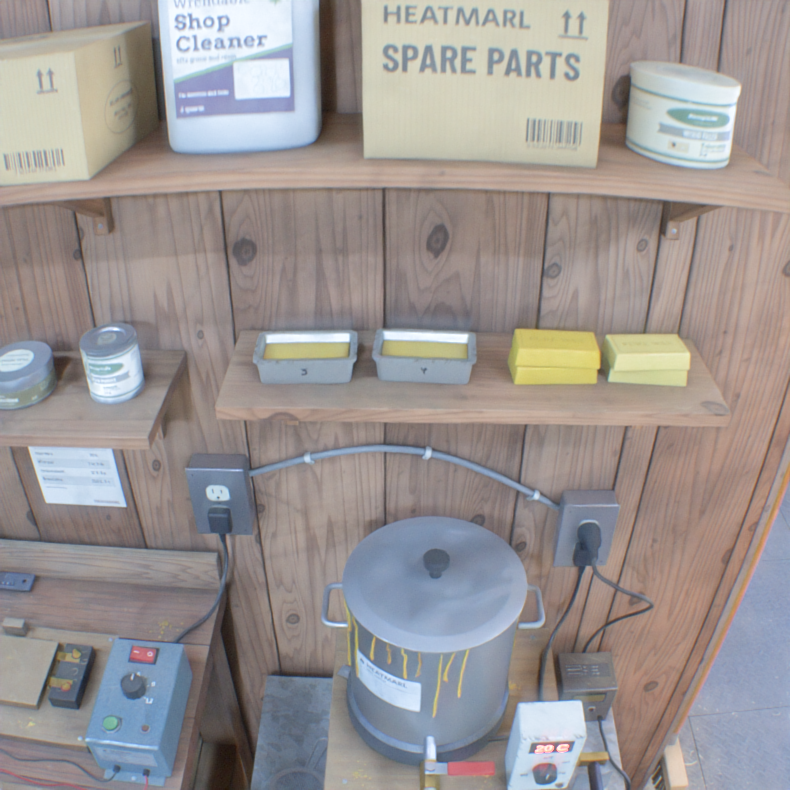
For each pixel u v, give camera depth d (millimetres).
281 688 1410
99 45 672
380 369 928
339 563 1293
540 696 1187
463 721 1038
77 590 1280
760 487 1182
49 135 675
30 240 972
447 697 991
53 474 1203
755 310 1001
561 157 704
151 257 987
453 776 1080
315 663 1453
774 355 1040
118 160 747
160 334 1054
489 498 1204
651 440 1133
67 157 687
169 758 991
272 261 989
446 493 1200
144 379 1004
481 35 642
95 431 912
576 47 640
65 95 650
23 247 978
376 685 1019
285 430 1141
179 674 1067
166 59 694
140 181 704
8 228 961
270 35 671
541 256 974
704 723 1974
